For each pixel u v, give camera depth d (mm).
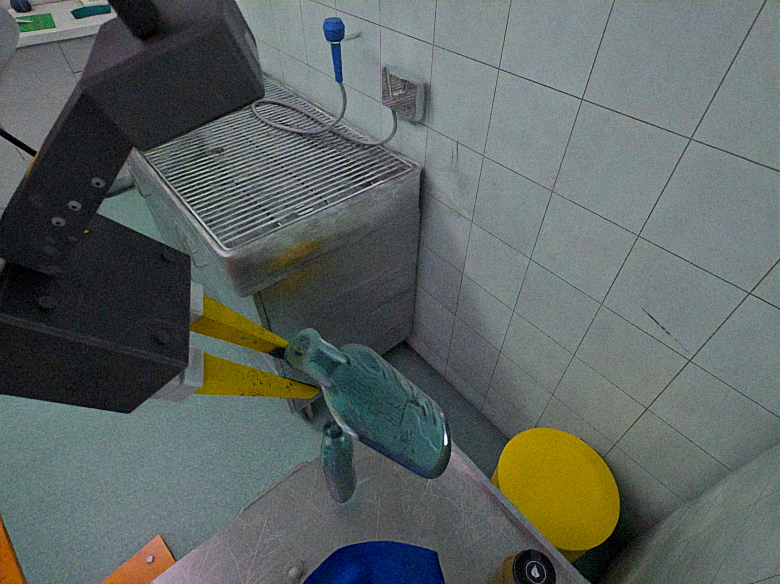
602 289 958
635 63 702
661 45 663
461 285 1369
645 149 752
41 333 149
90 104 119
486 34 888
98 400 188
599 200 864
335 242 1158
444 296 1477
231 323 250
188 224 1090
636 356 971
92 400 187
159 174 1197
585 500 1030
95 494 1441
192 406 1669
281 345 277
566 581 567
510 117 936
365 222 1191
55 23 2122
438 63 1022
